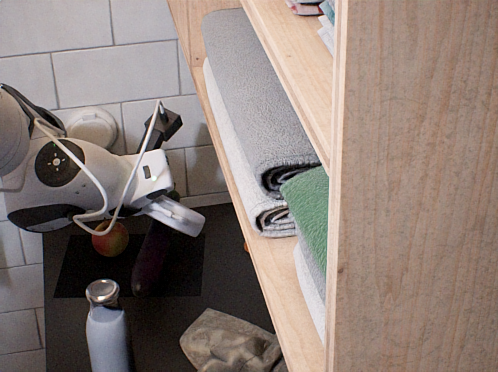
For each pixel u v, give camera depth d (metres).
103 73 1.508
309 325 0.762
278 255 0.840
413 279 0.560
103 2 1.443
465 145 0.513
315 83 0.587
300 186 0.776
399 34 0.466
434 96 0.491
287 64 0.610
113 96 1.535
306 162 0.820
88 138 1.536
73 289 1.500
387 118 0.492
